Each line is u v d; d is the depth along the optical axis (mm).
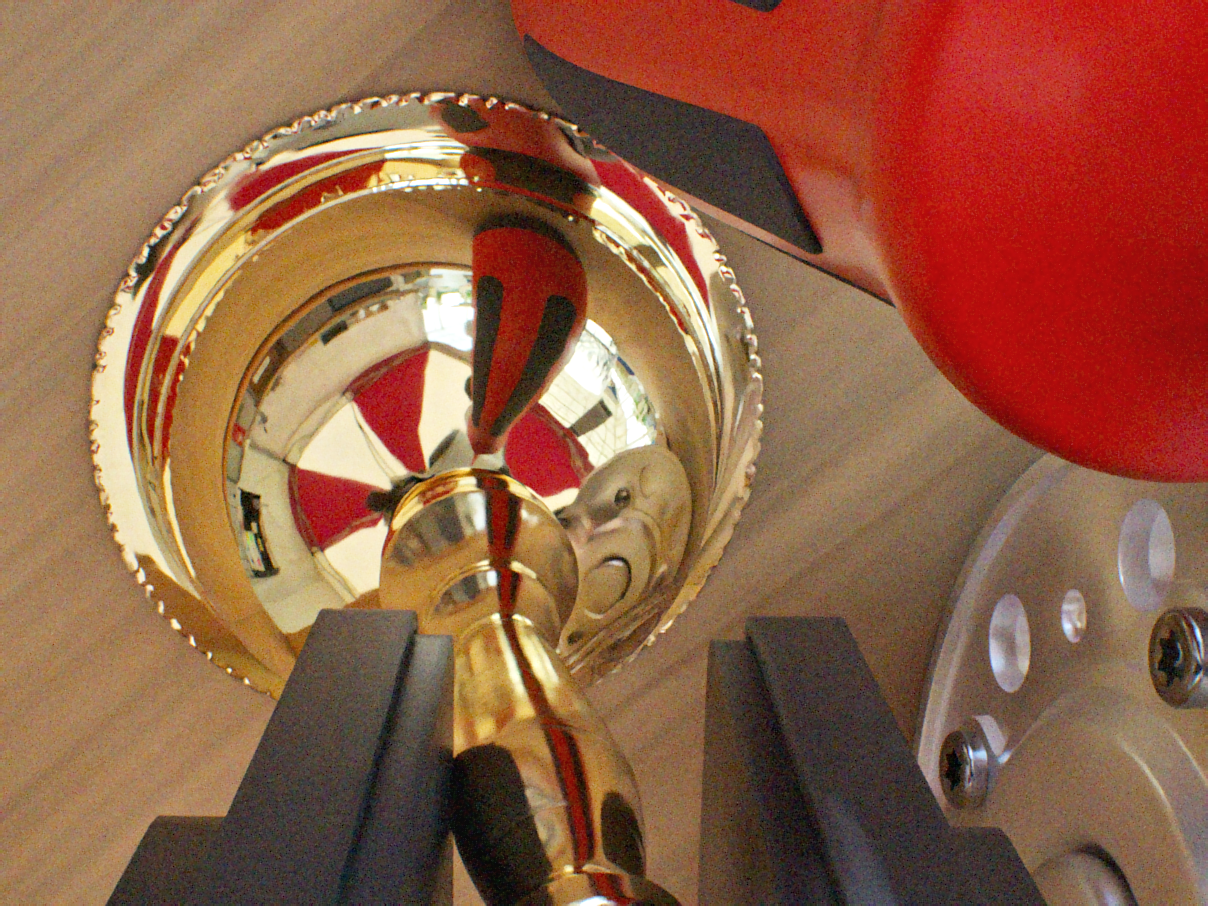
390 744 79
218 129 153
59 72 149
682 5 86
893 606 179
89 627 165
